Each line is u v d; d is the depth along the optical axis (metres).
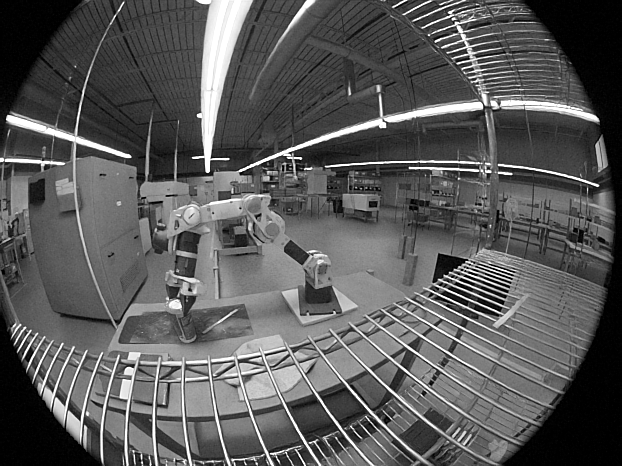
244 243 3.571
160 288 2.078
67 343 0.551
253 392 0.281
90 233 0.995
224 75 1.886
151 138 11.100
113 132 5.118
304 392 0.291
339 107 8.273
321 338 0.175
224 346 0.407
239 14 0.902
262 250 3.887
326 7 1.270
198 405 0.222
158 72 4.081
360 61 2.503
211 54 1.397
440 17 1.783
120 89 3.890
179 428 0.502
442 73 4.145
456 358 0.111
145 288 1.997
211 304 0.589
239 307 0.588
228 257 3.425
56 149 2.627
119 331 0.340
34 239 0.546
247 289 2.330
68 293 0.851
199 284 0.379
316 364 0.369
